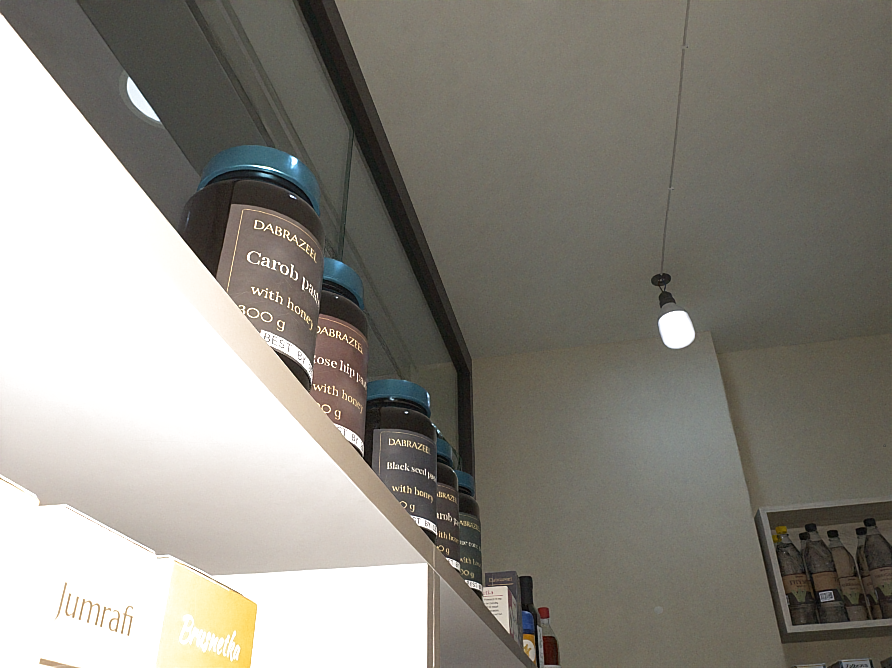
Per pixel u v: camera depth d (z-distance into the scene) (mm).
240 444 311
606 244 2103
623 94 1644
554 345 2581
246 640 257
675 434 2338
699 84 1619
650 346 2524
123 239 194
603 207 1968
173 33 1469
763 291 2307
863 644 2051
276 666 461
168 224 214
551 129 1732
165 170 1834
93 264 203
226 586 251
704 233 2062
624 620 2079
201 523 404
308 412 305
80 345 241
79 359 249
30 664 158
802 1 1440
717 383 2397
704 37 1515
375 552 455
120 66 1563
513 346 2584
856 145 1773
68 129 174
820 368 2520
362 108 1568
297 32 1478
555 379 2539
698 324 2470
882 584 1964
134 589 200
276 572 495
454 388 2609
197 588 228
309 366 342
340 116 1668
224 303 243
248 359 256
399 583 472
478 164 1829
